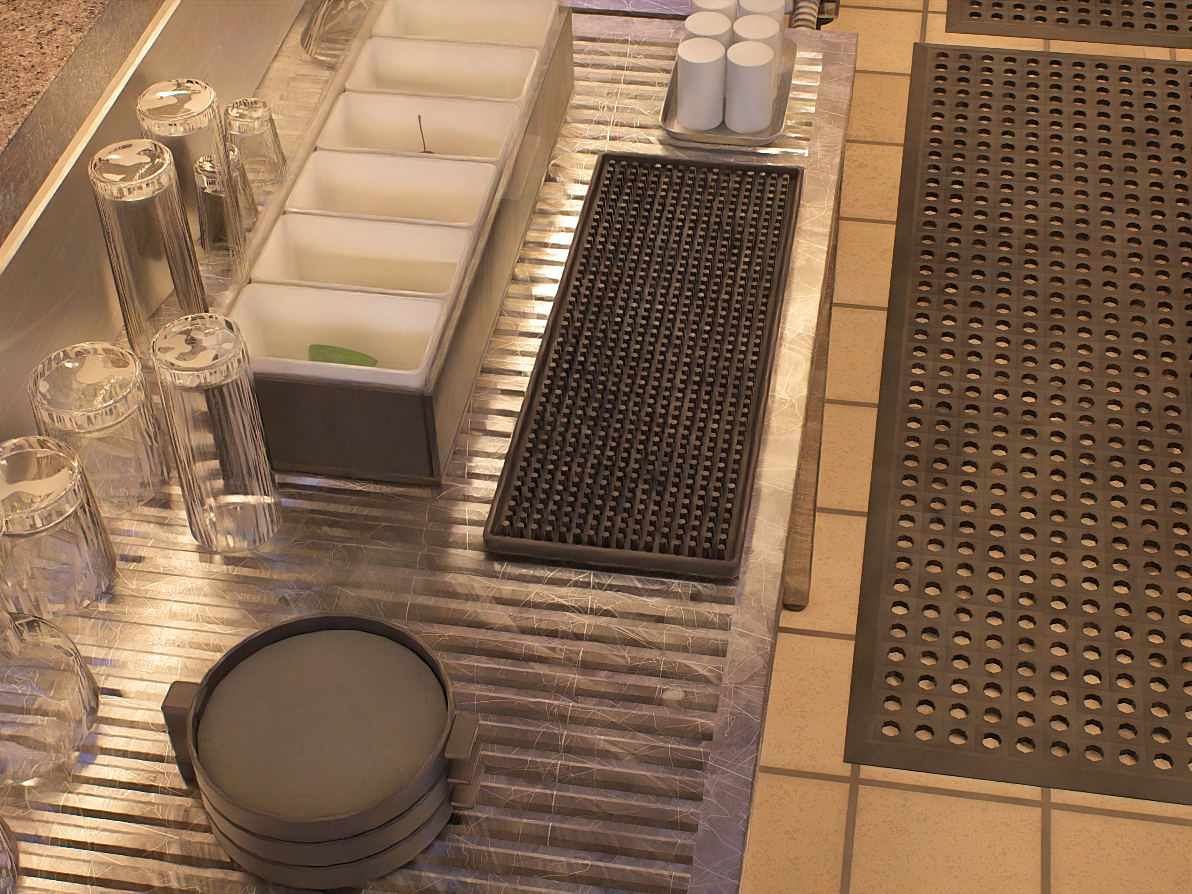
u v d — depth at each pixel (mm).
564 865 1049
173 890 1044
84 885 1050
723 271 1434
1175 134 2893
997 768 2018
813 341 1380
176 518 1261
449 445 1282
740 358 1343
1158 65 3026
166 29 1433
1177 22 3120
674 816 1071
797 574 2151
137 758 1114
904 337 2543
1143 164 2825
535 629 1178
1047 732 2048
